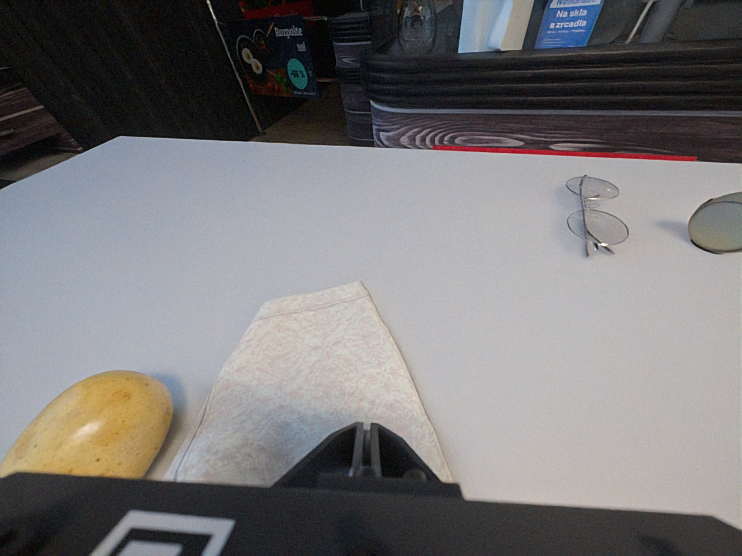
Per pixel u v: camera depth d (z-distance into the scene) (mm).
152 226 361
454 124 601
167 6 1731
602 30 791
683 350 188
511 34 498
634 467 148
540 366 190
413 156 429
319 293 248
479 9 481
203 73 2027
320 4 3536
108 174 495
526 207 314
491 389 183
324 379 187
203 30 1972
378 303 240
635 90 457
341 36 1369
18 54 1220
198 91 2017
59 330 253
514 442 161
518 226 292
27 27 1230
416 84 558
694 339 193
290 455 149
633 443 156
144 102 1707
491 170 377
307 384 183
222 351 222
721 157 498
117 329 248
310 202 365
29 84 1265
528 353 197
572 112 518
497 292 236
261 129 2608
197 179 446
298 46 1794
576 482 146
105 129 1551
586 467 150
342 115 2808
